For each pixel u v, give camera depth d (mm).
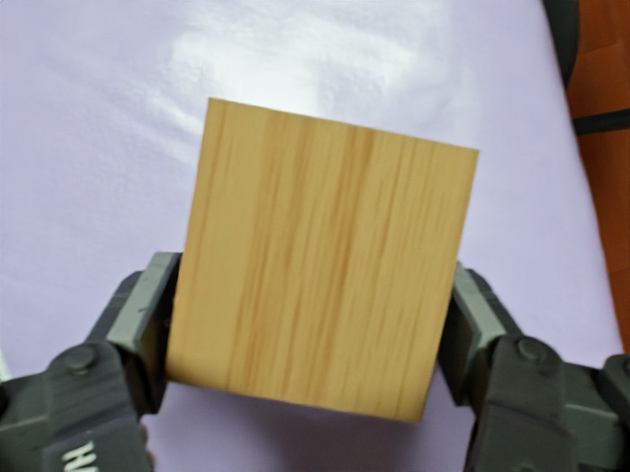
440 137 156
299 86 154
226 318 95
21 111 152
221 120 90
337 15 151
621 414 72
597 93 851
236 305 94
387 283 95
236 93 153
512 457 55
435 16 149
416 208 93
